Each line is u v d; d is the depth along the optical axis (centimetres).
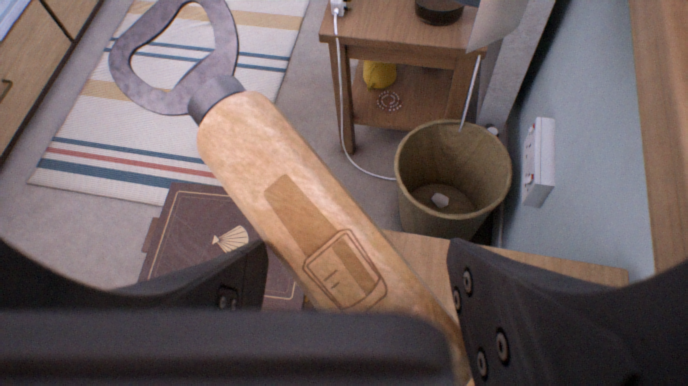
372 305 13.7
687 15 14.6
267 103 15.2
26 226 140.8
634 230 50.4
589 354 6.5
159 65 167.6
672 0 15.0
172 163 147.6
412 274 14.0
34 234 139.4
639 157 51.8
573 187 71.9
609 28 67.1
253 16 176.2
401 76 138.0
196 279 9.3
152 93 16.8
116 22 180.1
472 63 101.7
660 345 5.2
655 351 5.3
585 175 67.6
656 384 5.3
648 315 5.4
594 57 71.5
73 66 170.7
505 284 9.7
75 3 165.6
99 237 137.6
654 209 13.5
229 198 44.8
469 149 120.5
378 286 13.7
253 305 13.4
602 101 65.4
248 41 170.3
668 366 5.1
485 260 11.1
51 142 154.5
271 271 41.1
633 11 17.1
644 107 15.1
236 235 42.9
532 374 8.6
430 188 137.2
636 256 49.1
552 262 47.9
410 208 110.9
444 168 130.9
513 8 48.3
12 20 140.2
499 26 49.6
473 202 132.7
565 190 75.5
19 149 154.6
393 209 135.7
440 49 98.0
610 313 6.1
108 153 151.0
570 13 88.6
